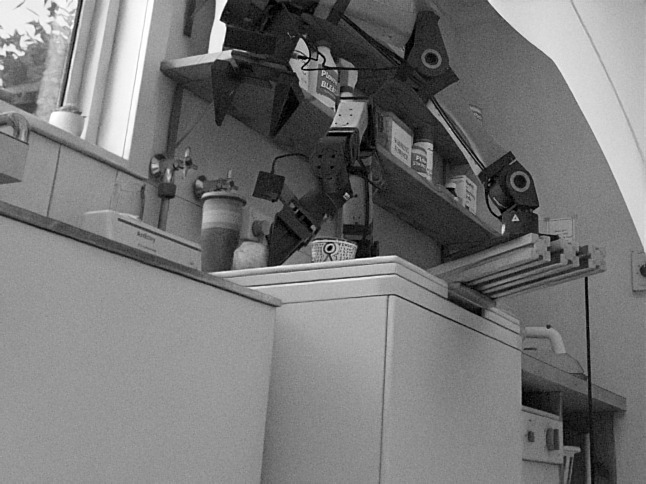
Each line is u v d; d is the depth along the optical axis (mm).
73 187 1801
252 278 1549
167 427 1211
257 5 1618
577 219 3416
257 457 1382
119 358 1147
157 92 2050
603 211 3397
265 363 1430
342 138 1824
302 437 1419
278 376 1467
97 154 1852
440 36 1726
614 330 3232
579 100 904
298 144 2487
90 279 1119
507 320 1932
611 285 3291
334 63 2569
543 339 3294
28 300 1030
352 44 2682
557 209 3453
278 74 1583
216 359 1322
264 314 1444
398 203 2969
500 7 1009
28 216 1037
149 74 2033
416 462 1455
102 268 1140
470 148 1680
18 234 1029
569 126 3559
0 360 987
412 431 1456
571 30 834
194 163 2164
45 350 1043
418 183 2792
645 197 790
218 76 1580
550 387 2510
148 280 1212
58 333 1063
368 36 1670
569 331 3277
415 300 1526
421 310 1543
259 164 2412
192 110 2182
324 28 2592
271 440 1432
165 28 2103
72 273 1094
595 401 2842
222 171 2261
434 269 1734
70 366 1074
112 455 1116
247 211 2295
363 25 1714
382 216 3032
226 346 1346
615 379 3172
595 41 799
